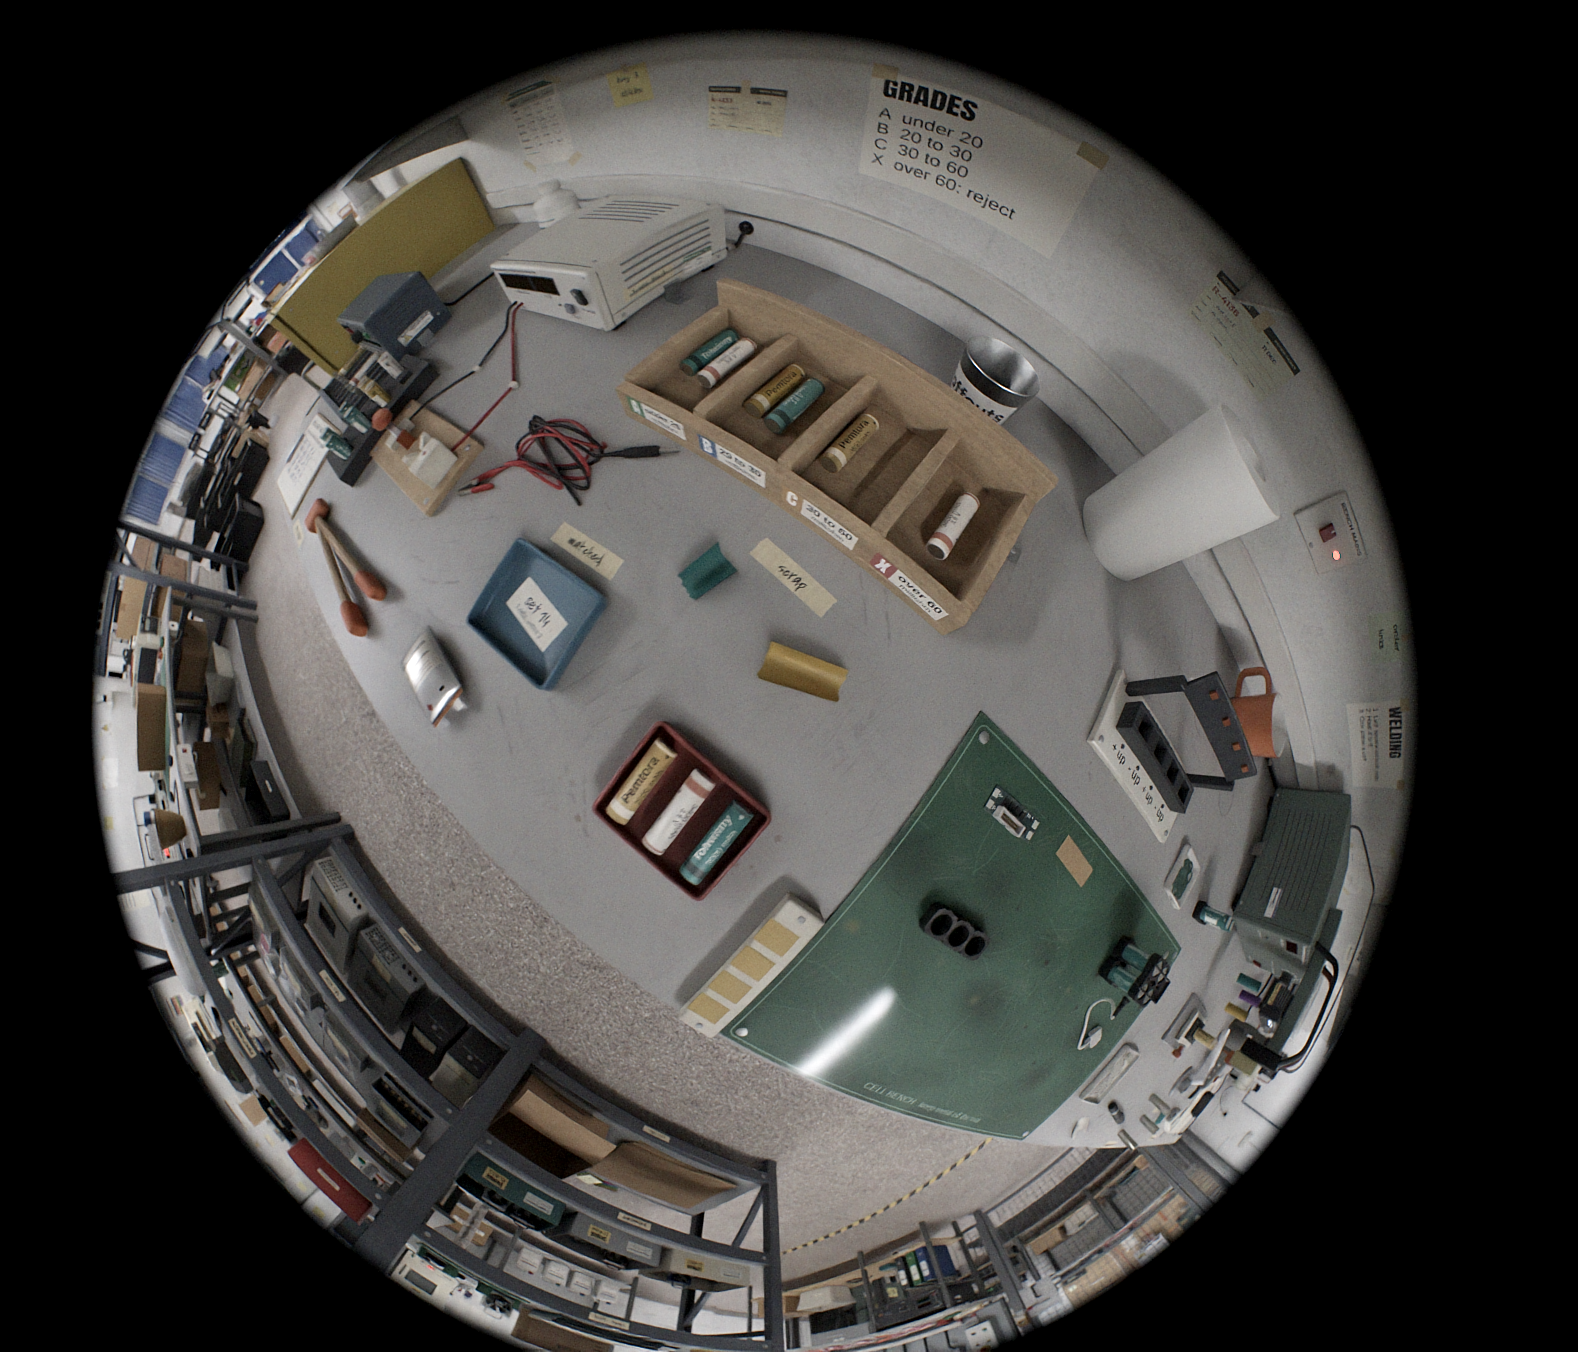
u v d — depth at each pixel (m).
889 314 0.322
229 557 1.038
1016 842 0.300
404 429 0.278
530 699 0.307
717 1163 1.012
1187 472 0.161
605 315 0.283
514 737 0.306
